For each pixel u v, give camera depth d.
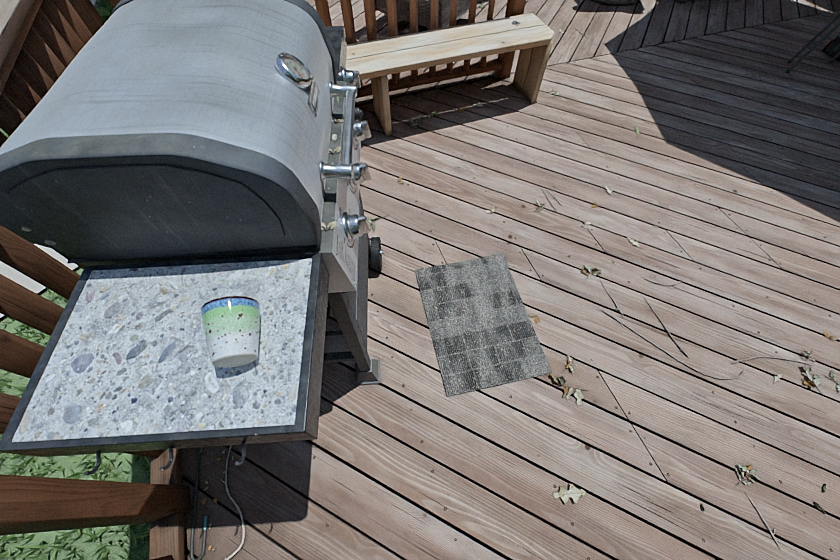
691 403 1.472
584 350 1.589
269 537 1.248
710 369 1.546
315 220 0.666
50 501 0.787
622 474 1.335
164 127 0.541
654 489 1.309
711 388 1.504
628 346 1.600
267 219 0.637
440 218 1.982
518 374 1.523
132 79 0.610
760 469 1.344
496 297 1.716
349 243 0.873
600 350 1.589
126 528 1.722
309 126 0.725
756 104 2.573
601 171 2.188
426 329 1.637
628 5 3.394
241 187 0.569
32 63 1.176
